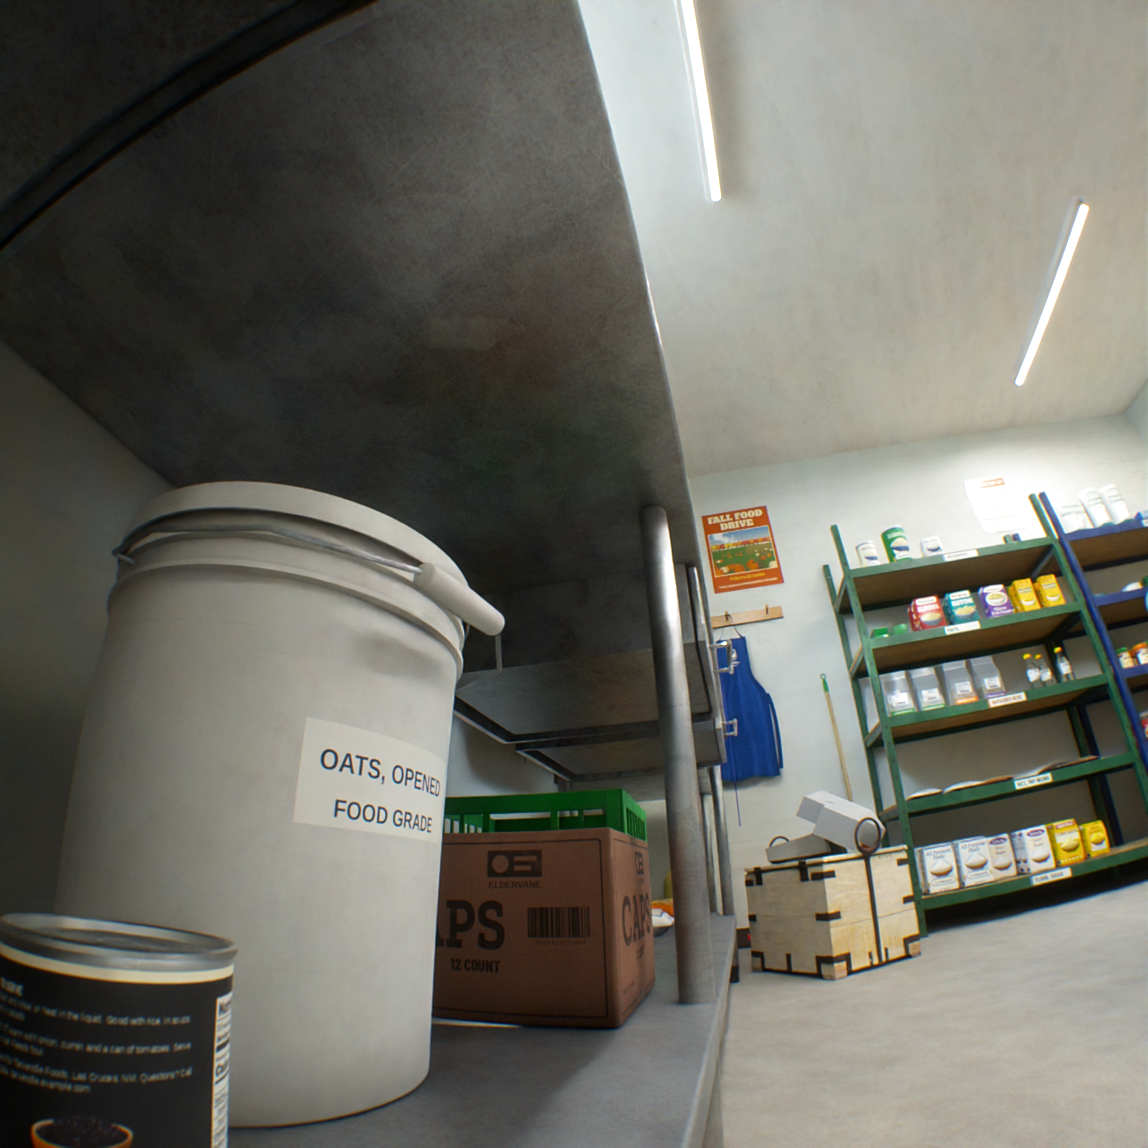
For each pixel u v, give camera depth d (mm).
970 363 2857
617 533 884
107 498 616
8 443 484
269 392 599
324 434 667
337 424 654
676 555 945
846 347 2822
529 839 545
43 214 259
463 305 525
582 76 344
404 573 393
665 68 1669
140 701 286
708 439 3474
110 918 231
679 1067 328
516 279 503
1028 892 2160
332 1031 251
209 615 311
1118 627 2538
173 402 593
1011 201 1987
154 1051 104
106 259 422
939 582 2855
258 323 517
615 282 509
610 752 1605
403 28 304
